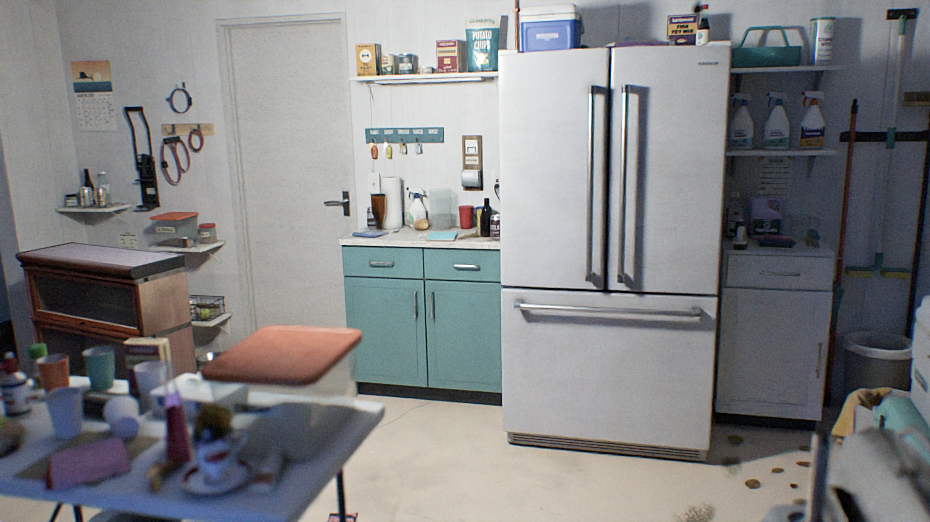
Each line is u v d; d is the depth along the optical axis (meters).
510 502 2.921
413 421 3.675
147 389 2.085
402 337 3.805
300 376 1.712
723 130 2.813
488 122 3.877
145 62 4.318
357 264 3.782
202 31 4.181
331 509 2.903
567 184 3.007
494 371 3.715
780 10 3.412
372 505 2.924
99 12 4.323
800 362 3.360
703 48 2.765
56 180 4.440
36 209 4.301
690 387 3.062
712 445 3.347
